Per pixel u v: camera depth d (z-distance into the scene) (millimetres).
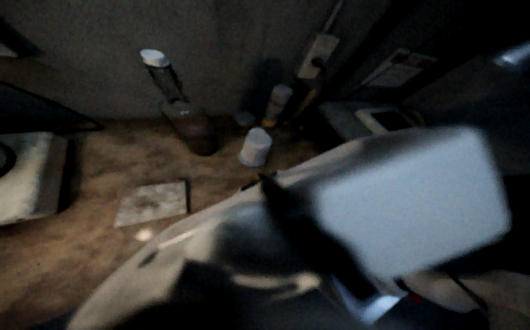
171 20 236
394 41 408
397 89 711
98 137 367
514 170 575
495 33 497
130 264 70
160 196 323
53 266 238
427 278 360
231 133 487
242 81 399
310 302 946
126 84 318
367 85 583
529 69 316
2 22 192
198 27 255
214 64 329
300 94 531
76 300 226
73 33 220
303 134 581
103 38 235
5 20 191
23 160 257
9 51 200
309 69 385
